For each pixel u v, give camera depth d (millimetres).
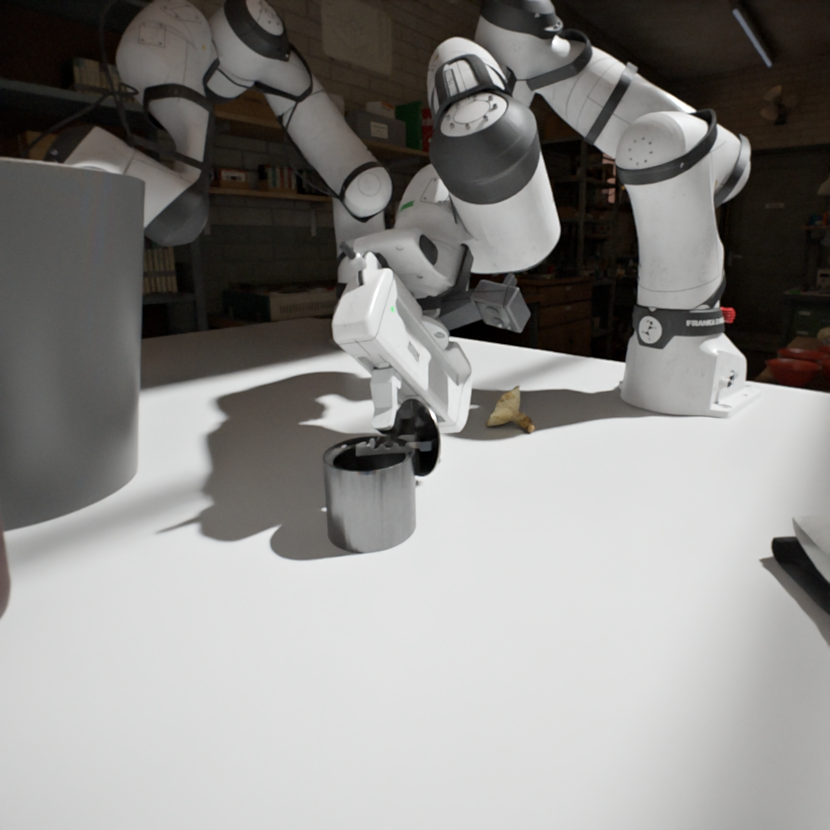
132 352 458
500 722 239
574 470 511
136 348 467
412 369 433
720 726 238
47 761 216
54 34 1543
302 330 1309
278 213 2206
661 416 674
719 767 219
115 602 316
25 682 256
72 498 417
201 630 294
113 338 428
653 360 694
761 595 328
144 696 250
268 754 223
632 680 263
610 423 647
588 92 718
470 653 280
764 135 5058
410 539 389
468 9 2977
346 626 299
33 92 1313
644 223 667
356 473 359
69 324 390
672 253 657
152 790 206
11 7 1458
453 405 507
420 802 204
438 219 518
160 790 206
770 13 3860
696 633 295
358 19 2394
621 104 694
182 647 281
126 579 338
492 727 237
